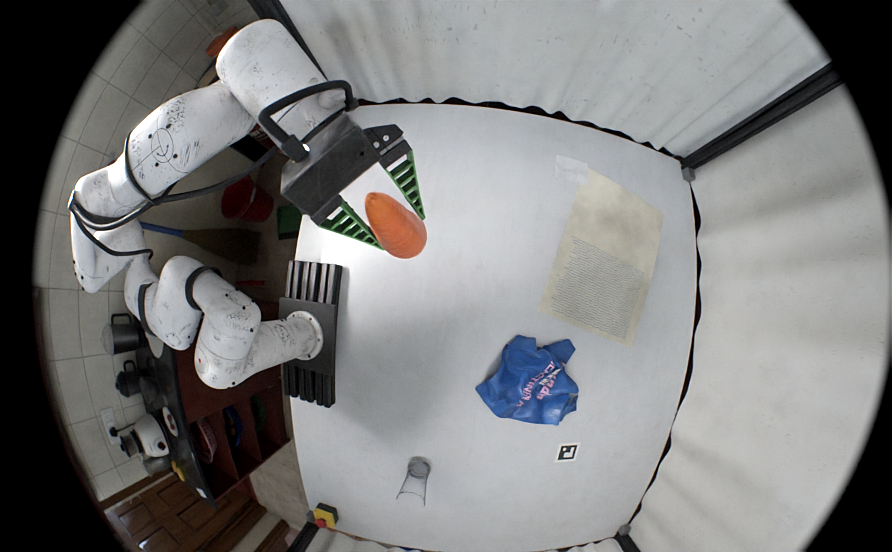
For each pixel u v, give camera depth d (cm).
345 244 60.5
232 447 94.8
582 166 61.4
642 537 46.8
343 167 14.0
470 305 60.1
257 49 9.3
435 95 58.7
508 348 56.3
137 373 43.7
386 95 59.8
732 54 15.8
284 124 14.6
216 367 24.8
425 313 60.0
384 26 34.3
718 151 44.5
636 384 59.3
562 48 38.3
